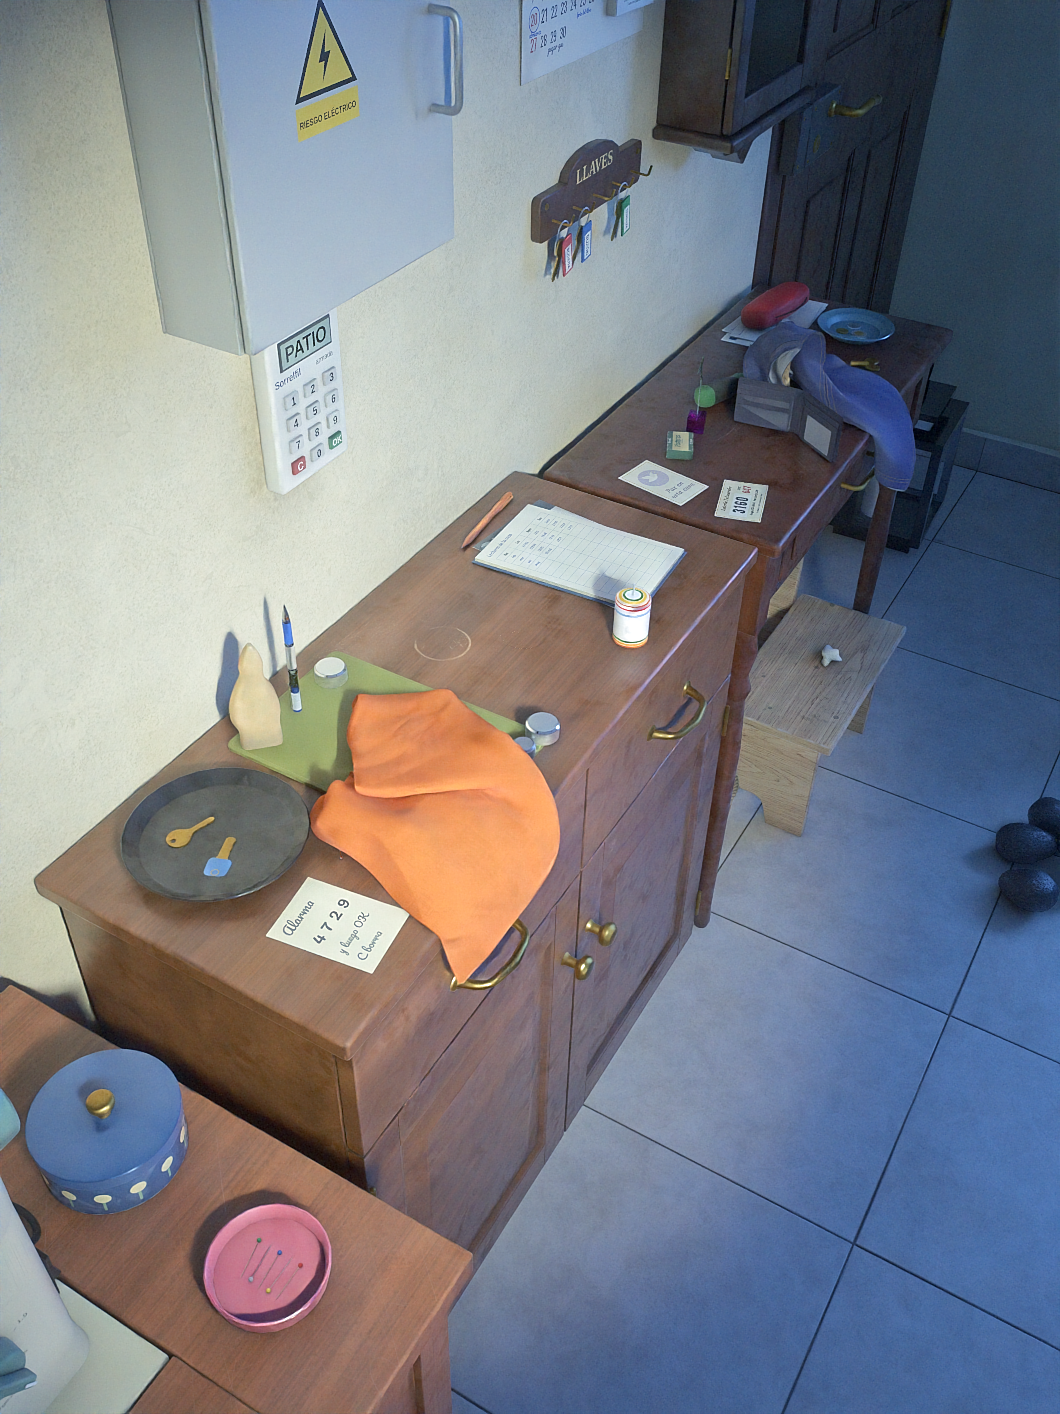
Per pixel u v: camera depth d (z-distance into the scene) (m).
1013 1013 2.117
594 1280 1.775
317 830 1.229
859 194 2.715
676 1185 1.881
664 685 1.525
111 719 1.236
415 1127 1.330
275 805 1.276
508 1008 1.452
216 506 1.262
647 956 1.915
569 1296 1.758
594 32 1.566
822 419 1.831
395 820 1.201
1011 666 2.795
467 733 1.320
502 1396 1.660
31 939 1.245
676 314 2.093
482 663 1.461
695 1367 1.691
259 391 1.244
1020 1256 1.809
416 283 1.427
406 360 1.462
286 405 1.259
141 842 1.236
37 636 1.115
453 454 1.626
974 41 2.862
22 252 0.968
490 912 1.221
